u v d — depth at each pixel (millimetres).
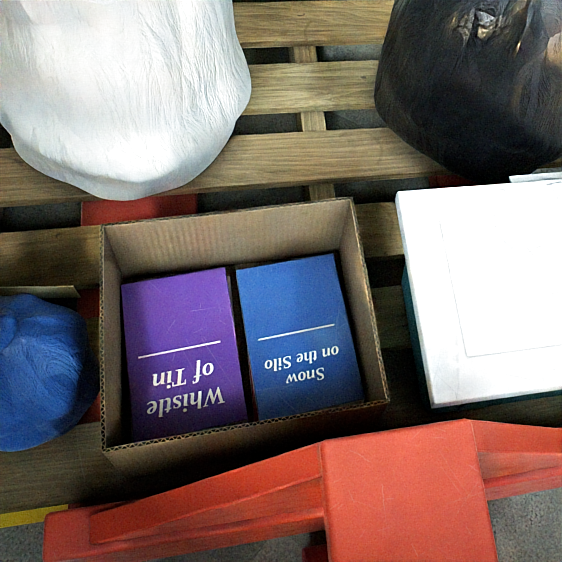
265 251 1078
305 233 1054
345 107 1284
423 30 1065
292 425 868
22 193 1100
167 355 965
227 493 737
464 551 664
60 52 823
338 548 648
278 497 749
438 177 1271
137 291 1000
